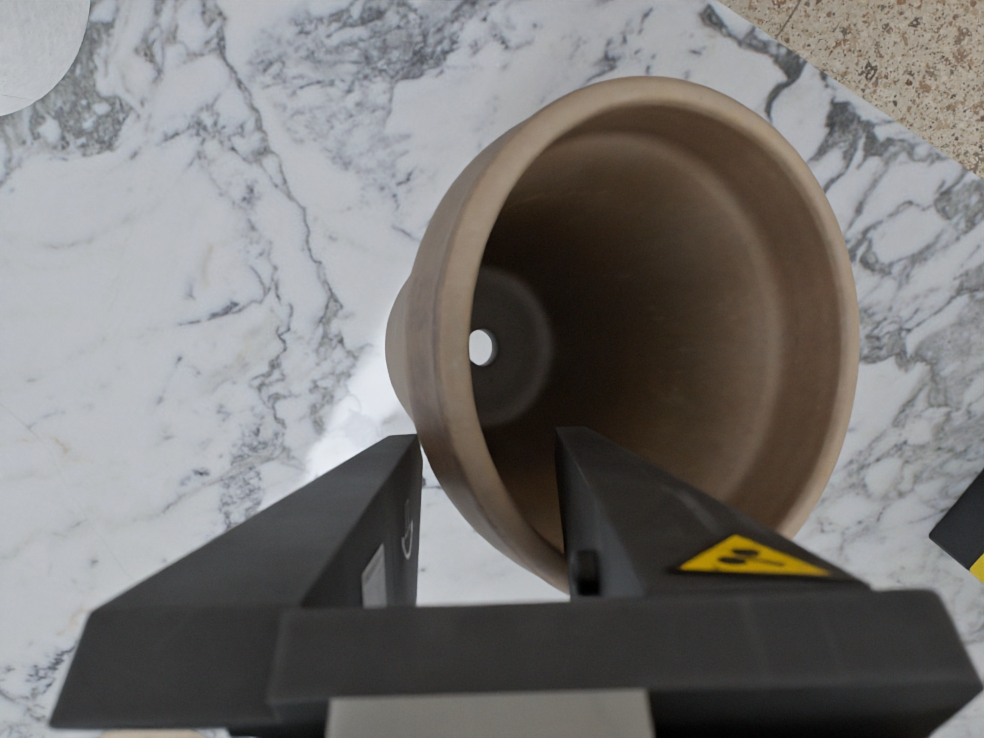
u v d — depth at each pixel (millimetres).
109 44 309
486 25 303
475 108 311
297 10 303
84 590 378
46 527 369
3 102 299
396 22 303
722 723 57
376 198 322
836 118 309
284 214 325
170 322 340
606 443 134
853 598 56
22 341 344
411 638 56
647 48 304
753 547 71
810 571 64
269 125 316
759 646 54
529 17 302
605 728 50
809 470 176
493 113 312
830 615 55
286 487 360
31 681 394
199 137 318
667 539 75
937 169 313
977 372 336
